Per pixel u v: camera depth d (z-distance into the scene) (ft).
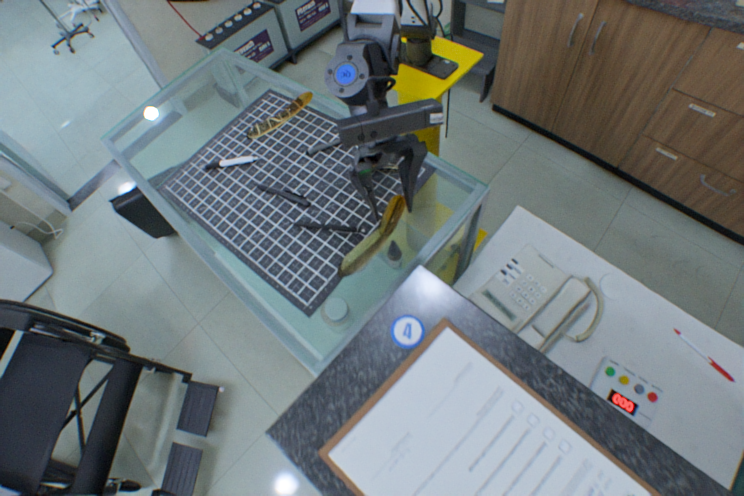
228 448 4.670
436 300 1.591
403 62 2.954
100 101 9.076
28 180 6.191
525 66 5.411
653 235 5.198
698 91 3.887
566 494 1.163
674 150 4.588
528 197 5.821
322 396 1.469
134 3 5.935
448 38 6.454
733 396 2.058
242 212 2.334
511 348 1.450
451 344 1.481
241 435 4.734
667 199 5.335
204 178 2.527
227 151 2.618
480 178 6.114
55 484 4.671
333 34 8.724
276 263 2.126
